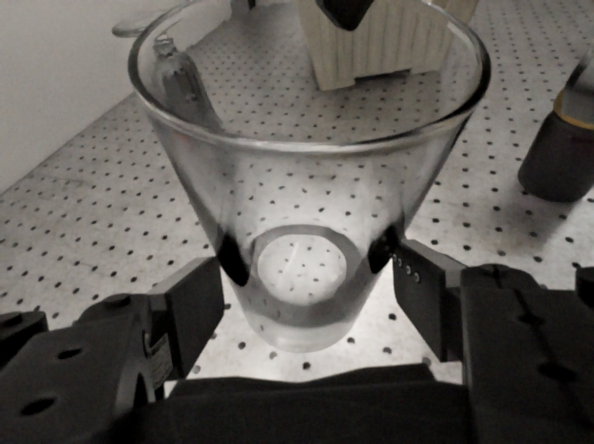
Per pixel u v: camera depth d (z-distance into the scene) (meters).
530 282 0.052
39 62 0.423
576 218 0.252
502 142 0.329
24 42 0.403
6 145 0.403
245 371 0.211
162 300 0.068
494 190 0.290
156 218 0.329
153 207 0.342
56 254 0.315
